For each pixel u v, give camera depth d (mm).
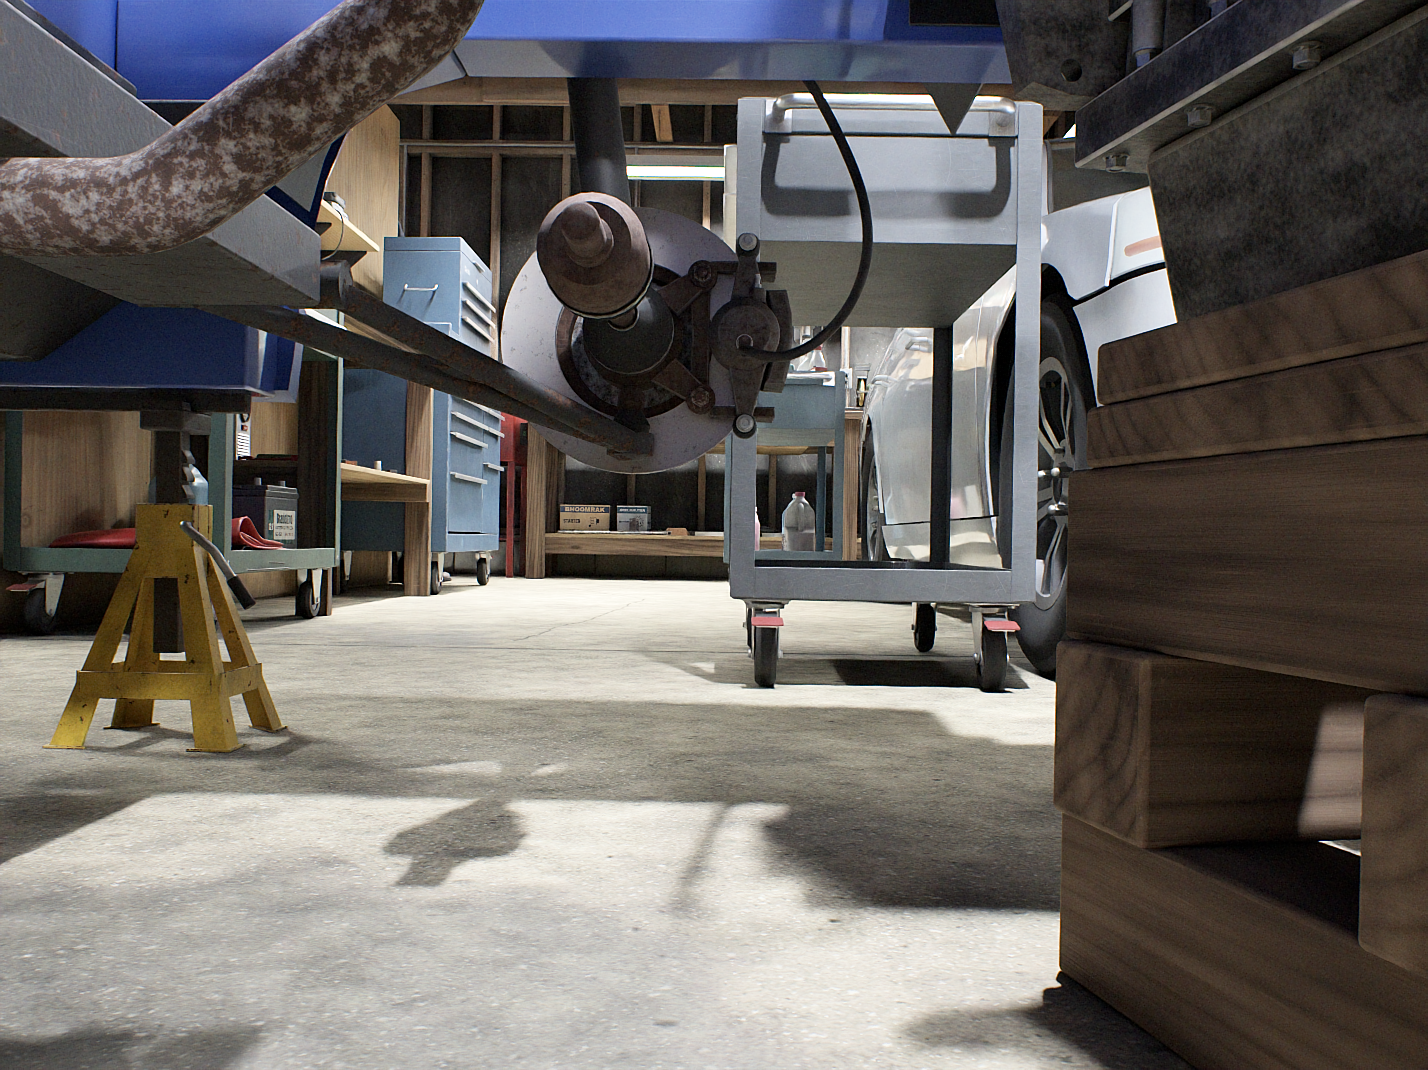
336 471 3349
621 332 1197
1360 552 451
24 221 596
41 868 839
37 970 645
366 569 5351
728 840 957
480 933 722
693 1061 550
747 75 1129
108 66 1010
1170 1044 565
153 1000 608
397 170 5728
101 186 593
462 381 1196
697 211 7378
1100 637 635
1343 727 595
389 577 5721
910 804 1099
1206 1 579
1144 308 1693
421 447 4586
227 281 955
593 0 1054
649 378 1325
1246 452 524
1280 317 497
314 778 1168
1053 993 640
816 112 1930
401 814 1025
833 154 1934
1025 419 1926
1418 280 424
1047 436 2293
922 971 671
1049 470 2266
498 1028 583
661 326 1231
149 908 756
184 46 1057
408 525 4587
